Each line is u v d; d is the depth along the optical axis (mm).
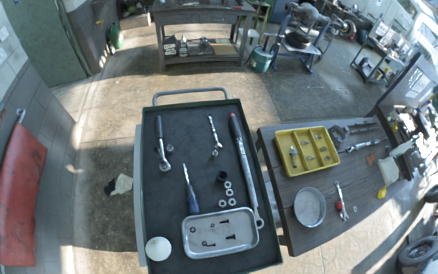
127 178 1397
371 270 979
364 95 2374
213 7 1444
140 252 466
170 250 440
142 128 667
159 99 1860
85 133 1580
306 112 1947
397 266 905
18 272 333
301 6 1563
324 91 2211
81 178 1342
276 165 639
